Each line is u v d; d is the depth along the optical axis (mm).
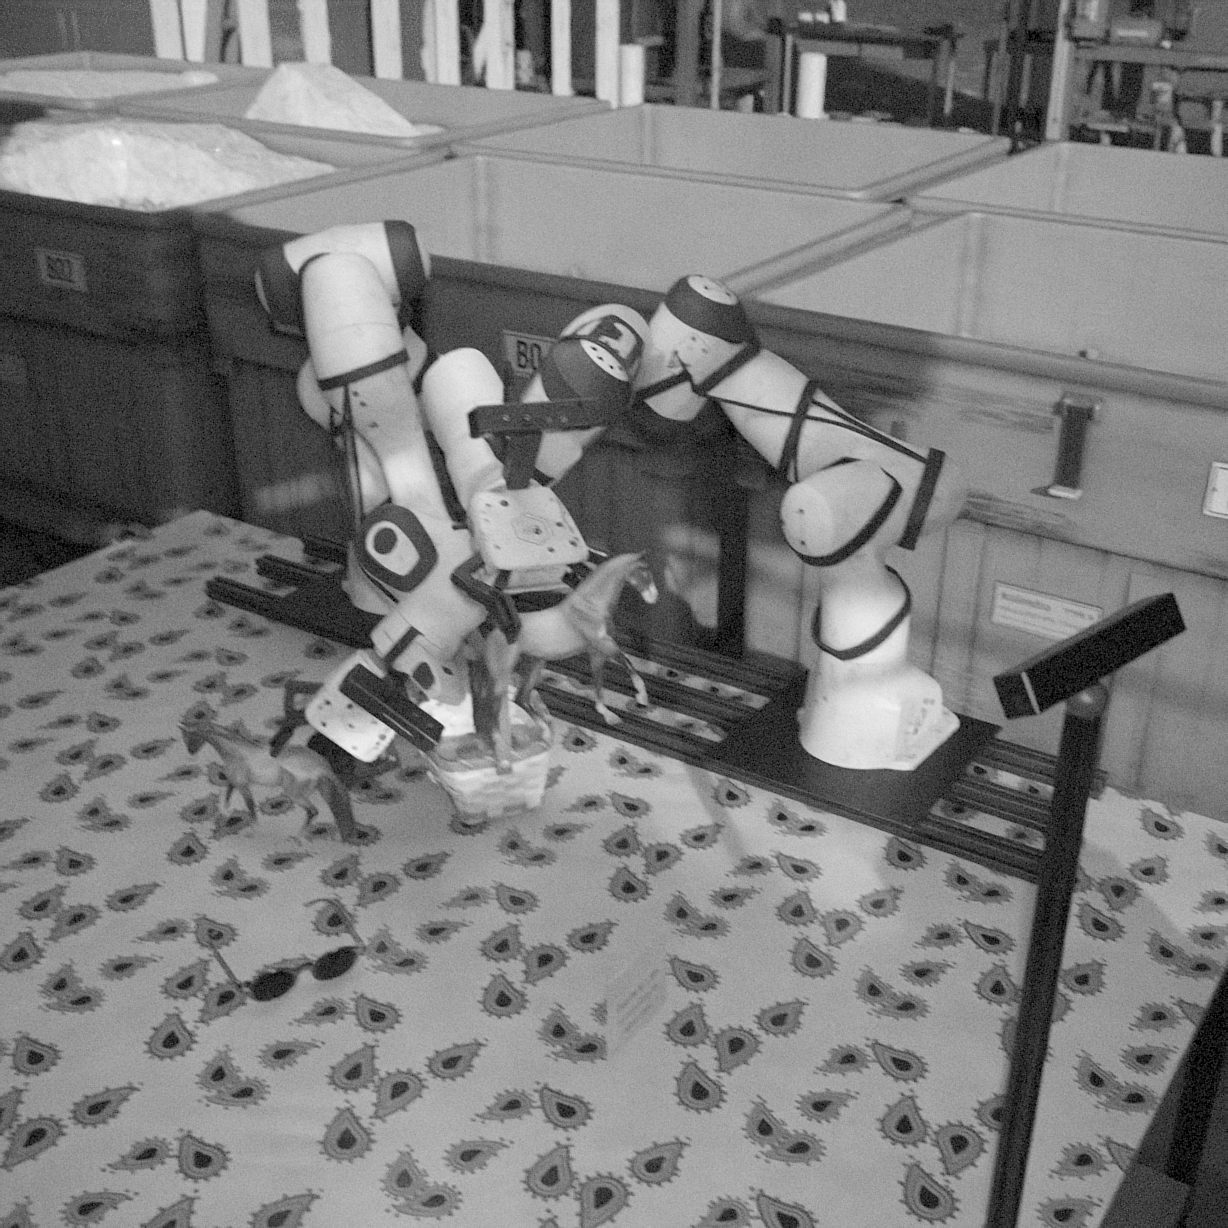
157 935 1693
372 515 1783
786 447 1896
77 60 6783
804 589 3060
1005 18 8904
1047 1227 1334
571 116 5245
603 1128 1437
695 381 1951
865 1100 1472
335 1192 1365
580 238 4273
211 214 3596
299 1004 1591
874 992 1614
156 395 3839
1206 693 2655
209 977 1629
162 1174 1382
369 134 4701
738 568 3455
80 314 3845
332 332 1800
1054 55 8452
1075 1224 1337
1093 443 2587
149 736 2082
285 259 1897
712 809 1928
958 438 2728
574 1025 1565
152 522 4047
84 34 7497
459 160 4295
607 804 1937
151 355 3759
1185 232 3496
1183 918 1731
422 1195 1362
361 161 4556
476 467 1519
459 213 4345
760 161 5193
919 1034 1556
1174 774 2746
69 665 2266
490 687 1487
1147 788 2787
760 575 3117
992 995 1611
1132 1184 2075
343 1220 1336
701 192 4014
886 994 1611
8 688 2201
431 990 1613
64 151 4396
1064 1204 1357
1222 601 2579
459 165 4295
